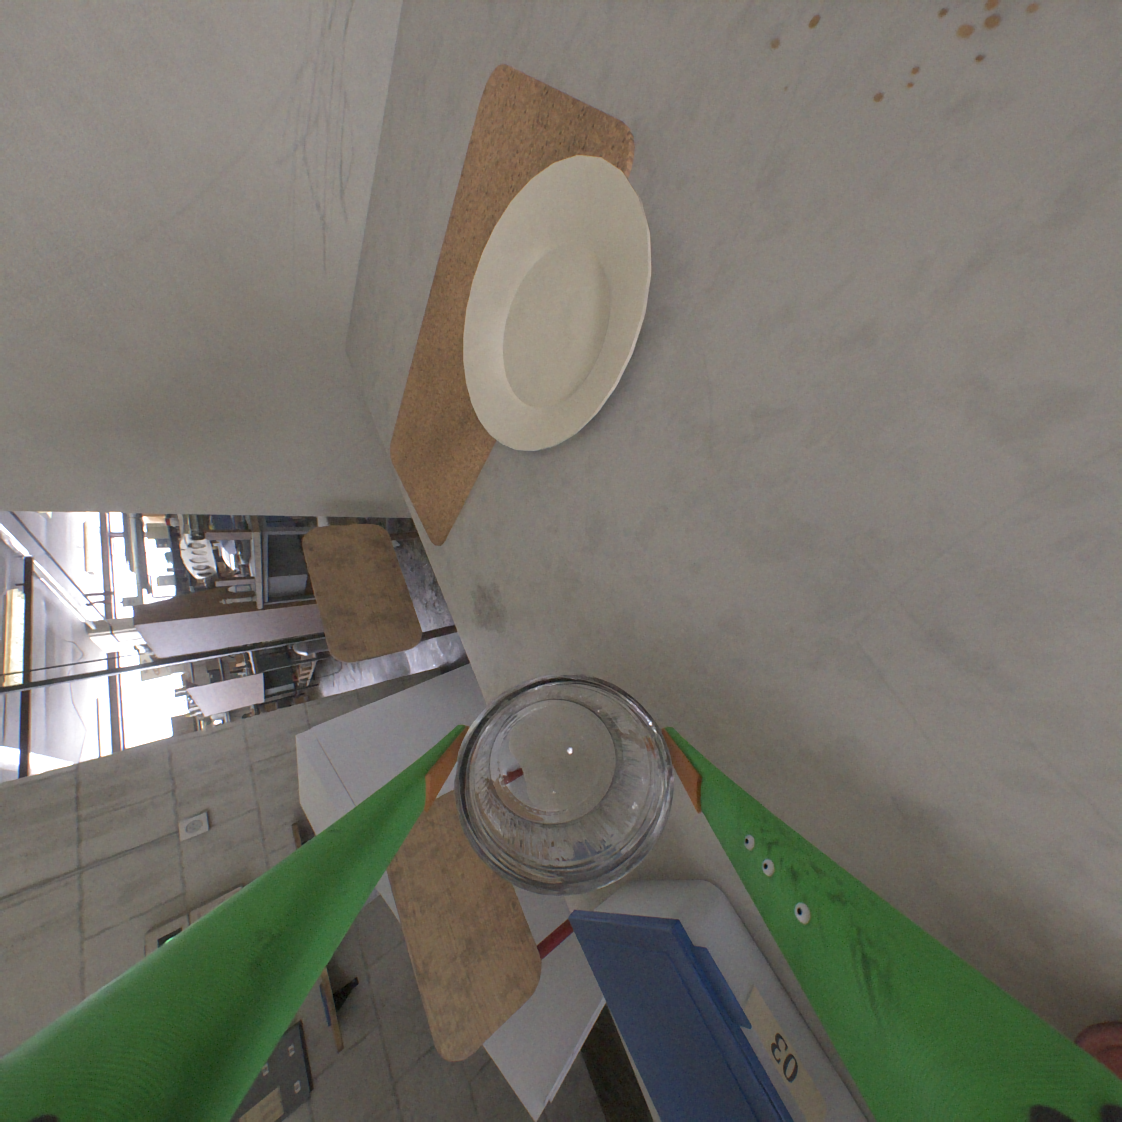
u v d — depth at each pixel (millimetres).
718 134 198
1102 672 132
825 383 179
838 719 194
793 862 61
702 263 213
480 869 639
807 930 52
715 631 237
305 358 709
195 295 568
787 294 185
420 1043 1576
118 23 364
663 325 235
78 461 729
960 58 137
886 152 154
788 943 56
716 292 209
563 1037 677
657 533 259
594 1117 1740
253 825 1656
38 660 5581
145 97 405
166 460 793
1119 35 114
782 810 221
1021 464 139
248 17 385
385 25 418
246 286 581
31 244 467
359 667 4230
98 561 9023
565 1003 722
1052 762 143
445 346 427
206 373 670
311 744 1154
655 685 278
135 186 456
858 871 197
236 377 695
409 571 2674
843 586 185
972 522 150
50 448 689
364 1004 1551
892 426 164
